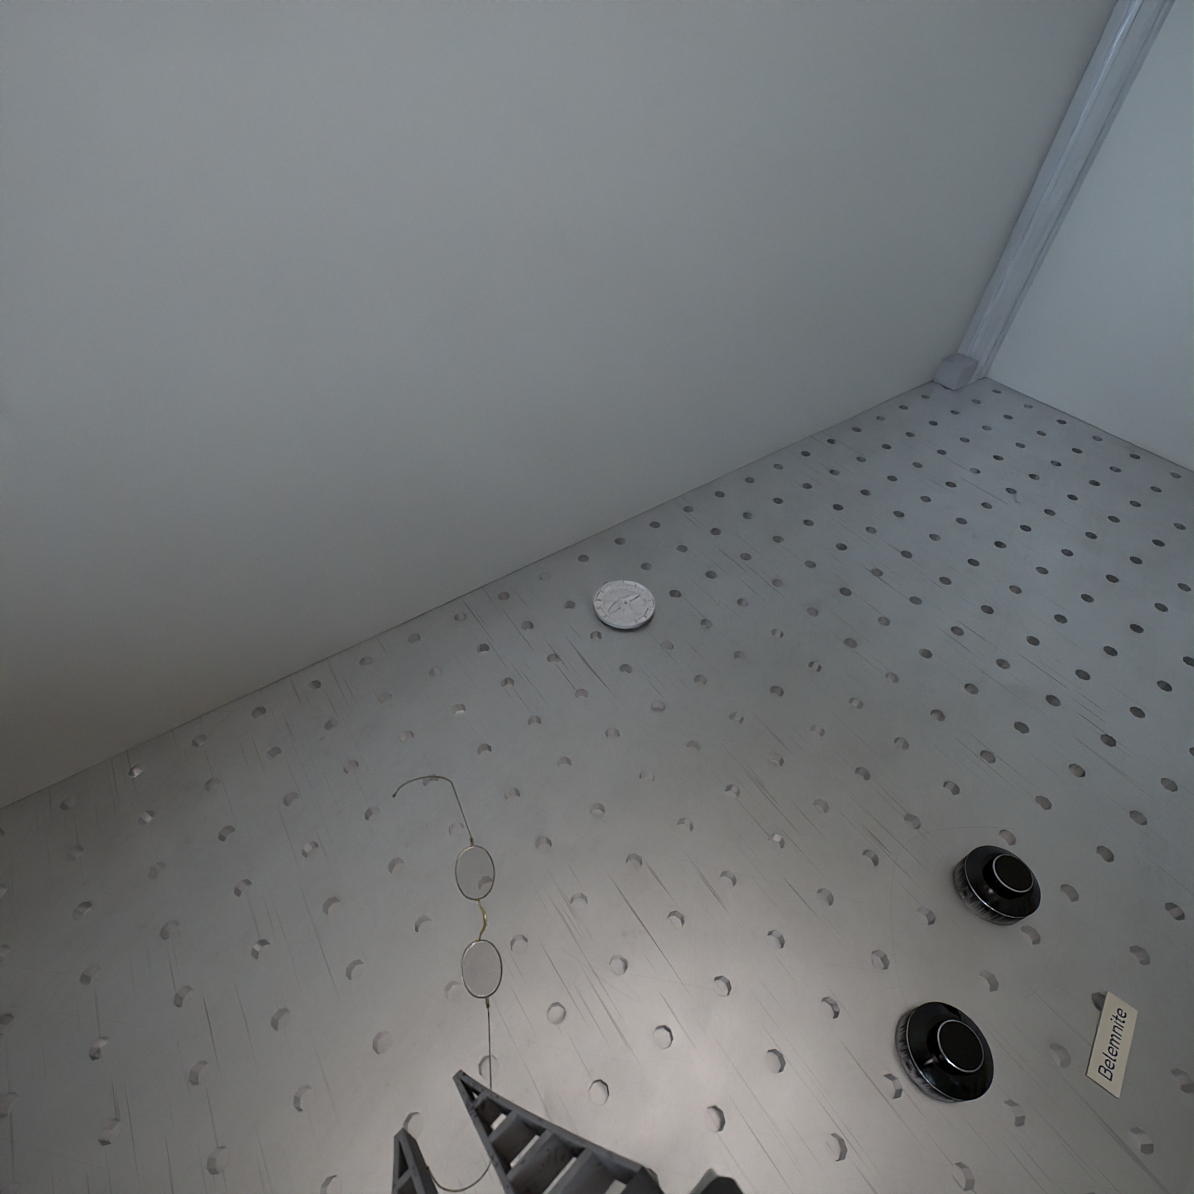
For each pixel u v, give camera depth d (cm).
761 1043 41.0
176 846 49.5
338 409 46.8
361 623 61.5
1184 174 71.1
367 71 35.5
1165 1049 40.8
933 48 57.3
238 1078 39.8
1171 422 81.4
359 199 39.2
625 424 65.1
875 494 78.7
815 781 53.1
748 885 47.5
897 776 53.4
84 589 44.5
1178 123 69.9
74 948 44.7
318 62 34.1
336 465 49.5
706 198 53.5
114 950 44.6
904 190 66.9
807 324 71.7
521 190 44.4
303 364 43.4
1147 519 75.5
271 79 33.5
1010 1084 39.6
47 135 30.2
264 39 32.4
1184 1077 40.2
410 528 57.6
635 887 47.4
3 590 41.5
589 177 46.6
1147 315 78.9
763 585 68.3
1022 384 94.1
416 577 61.8
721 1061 40.3
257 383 42.5
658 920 45.9
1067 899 46.8
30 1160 37.2
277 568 52.3
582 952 44.5
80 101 30.1
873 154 61.2
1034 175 78.7
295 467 47.7
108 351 36.8
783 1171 36.9
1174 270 75.1
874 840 49.8
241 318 39.6
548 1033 41.3
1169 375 79.6
